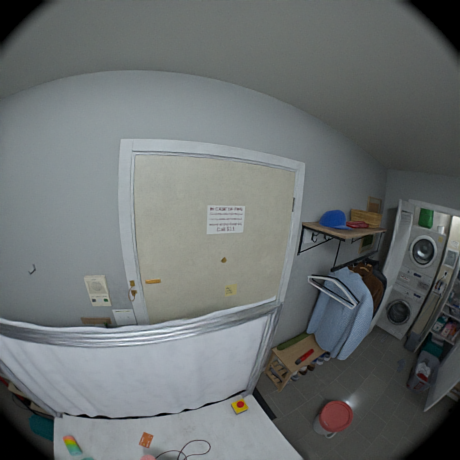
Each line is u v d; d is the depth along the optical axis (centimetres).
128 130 57.3
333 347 102.7
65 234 55.4
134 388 39.7
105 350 33.3
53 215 51.1
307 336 142.3
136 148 59.8
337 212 93.2
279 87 66.1
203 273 87.5
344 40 23.7
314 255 121.3
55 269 55.3
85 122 48.0
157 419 46.1
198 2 18.6
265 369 142.5
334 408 73.4
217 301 95.7
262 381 133.4
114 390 36.8
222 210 83.2
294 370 106.8
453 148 37.7
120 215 63.8
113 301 71.1
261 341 59.4
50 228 51.4
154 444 31.2
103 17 14.7
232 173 80.5
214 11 22.7
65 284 58.7
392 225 162.3
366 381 101.2
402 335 136.3
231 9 21.8
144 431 37.0
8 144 29.5
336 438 50.4
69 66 29.5
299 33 27.9
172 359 43.4
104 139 54.1
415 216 173.2
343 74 41.7
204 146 70.6
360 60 29.5
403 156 99.9
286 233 103.5
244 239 92.2
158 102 58.5
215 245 86.3
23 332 17.7
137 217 68.4
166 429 41.5
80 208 56.6
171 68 52.9
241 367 59.4
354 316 88.5
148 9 18.0
